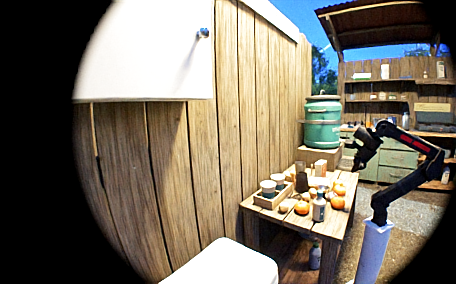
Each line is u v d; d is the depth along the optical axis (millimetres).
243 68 875
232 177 844
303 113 1645
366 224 733
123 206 442
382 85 2788
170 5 390
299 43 1488
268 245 1121
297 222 723
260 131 1033
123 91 324
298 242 1141
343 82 3128
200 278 433
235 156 856
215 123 737
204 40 488
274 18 1078
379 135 670
